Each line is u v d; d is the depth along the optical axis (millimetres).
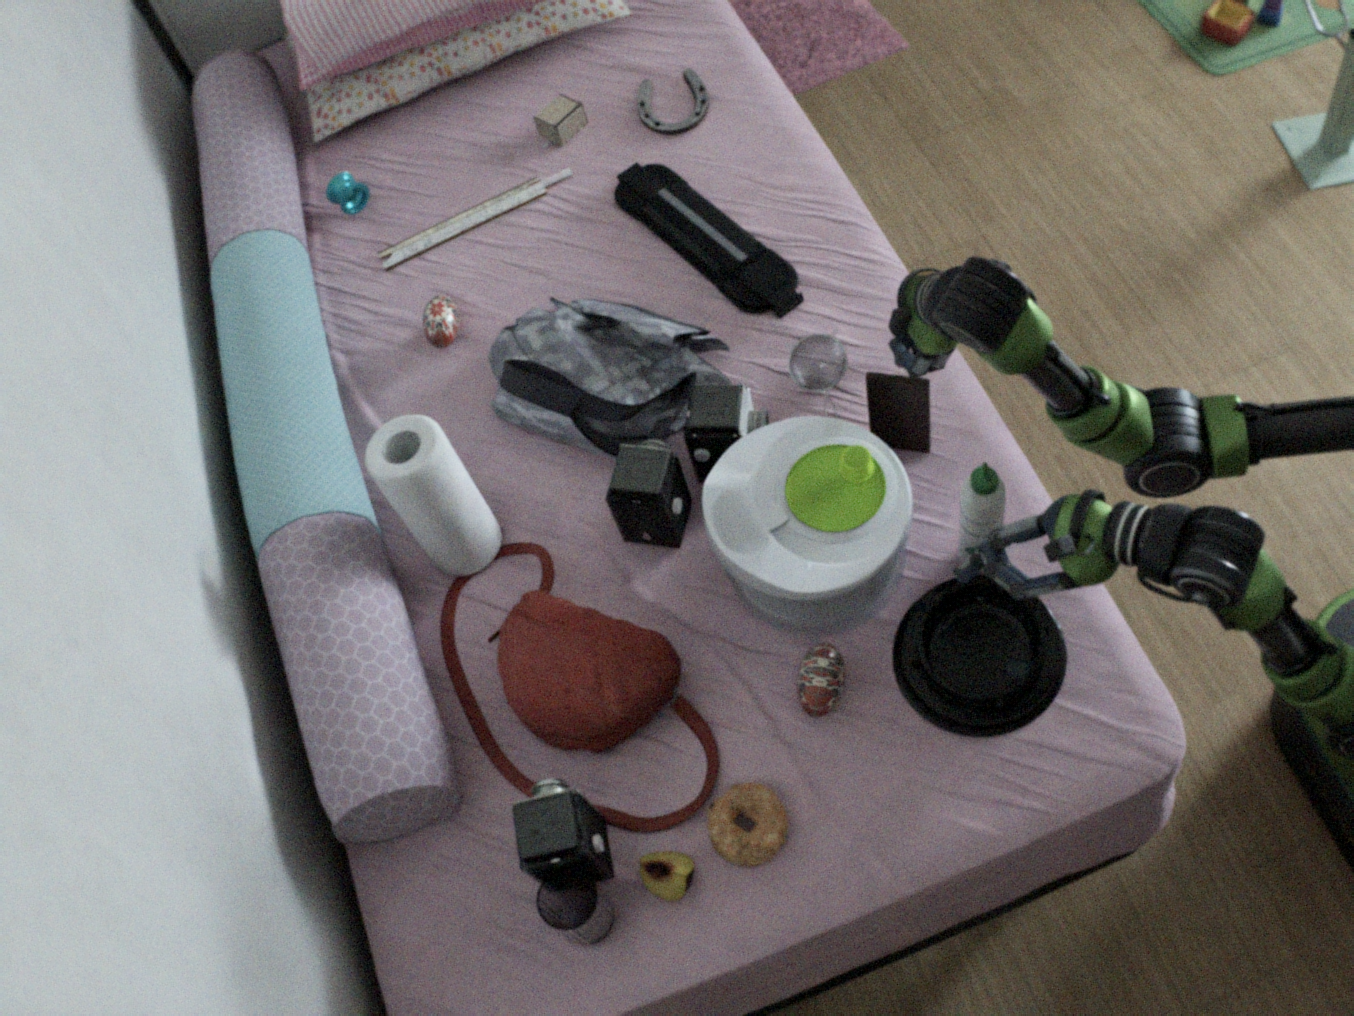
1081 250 2411
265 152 1938
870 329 1704
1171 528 1125
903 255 2477
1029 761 1370
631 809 1423
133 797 1054
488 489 1679
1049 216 2467
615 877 1385
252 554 1682
